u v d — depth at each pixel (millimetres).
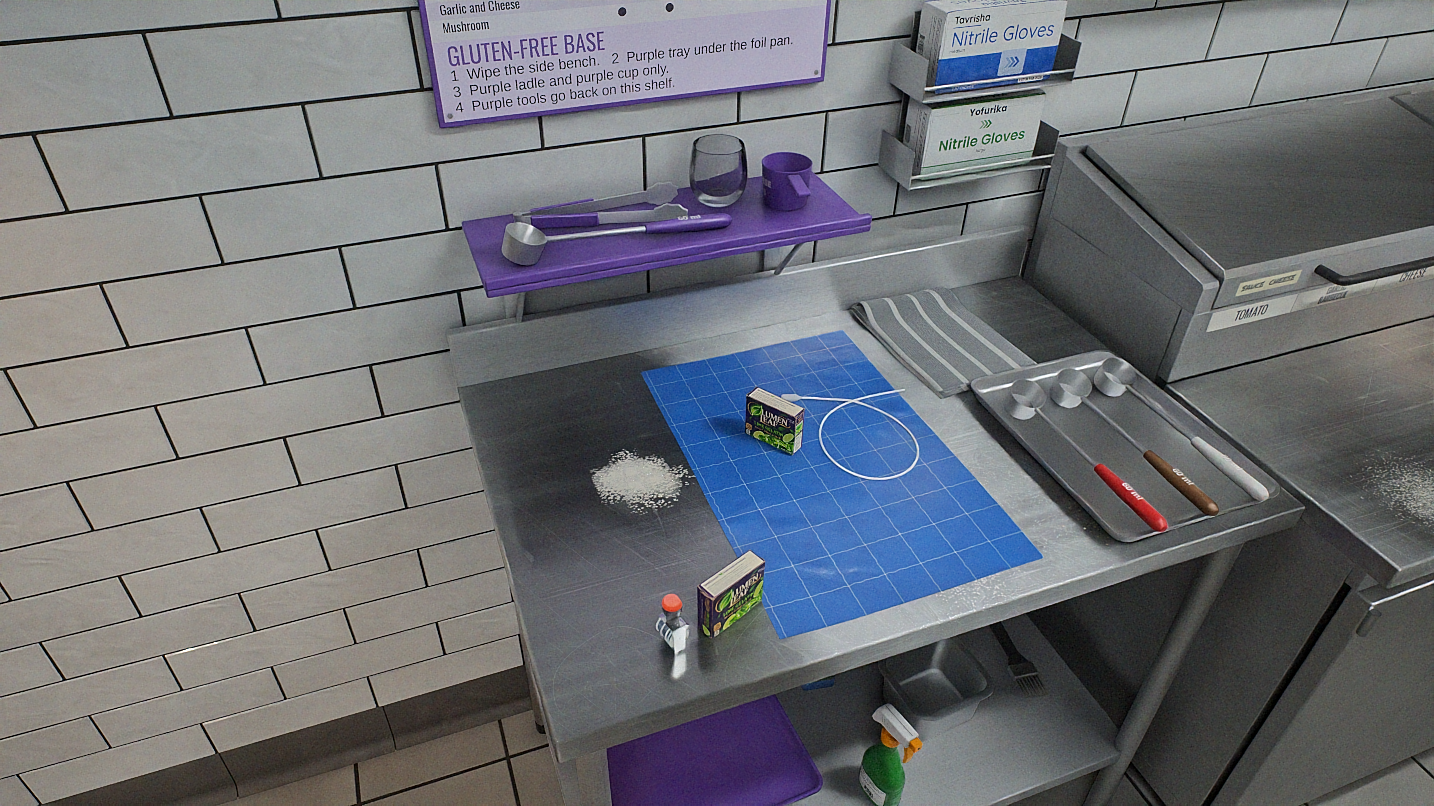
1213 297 1428
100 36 1082
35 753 1665
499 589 1838
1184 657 1529
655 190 1386
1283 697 1439
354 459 1541
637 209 1392
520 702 2058
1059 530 1252
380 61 1201
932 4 1373
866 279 1656
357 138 1246
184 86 1139
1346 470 1353
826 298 1649
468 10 1188
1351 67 1829
